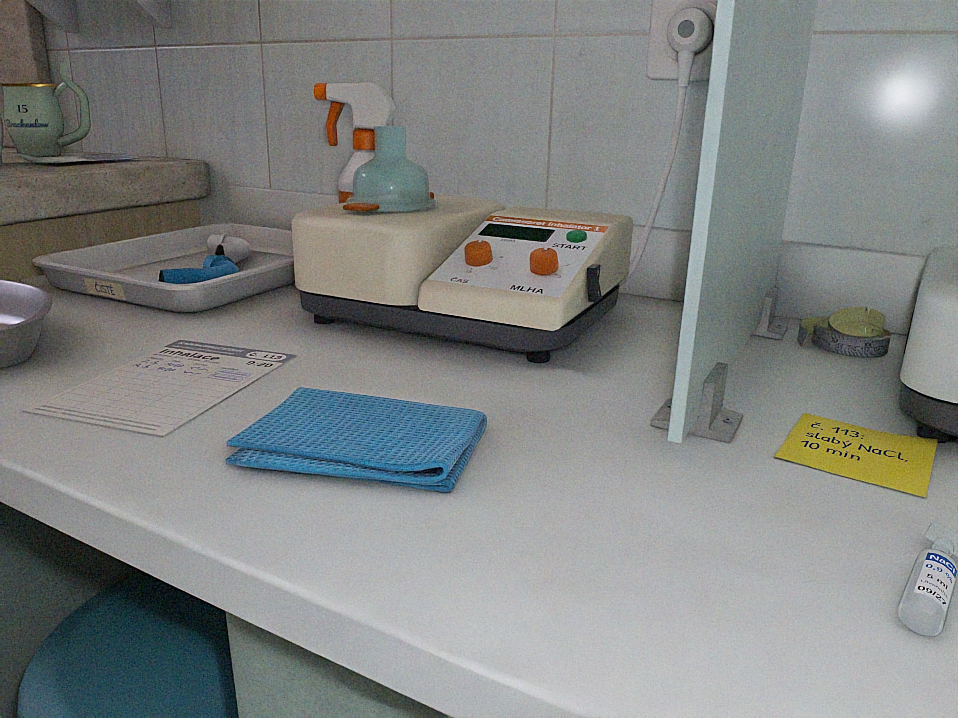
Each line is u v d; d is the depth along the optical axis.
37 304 0.575
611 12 0.692
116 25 1.017
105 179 0.858
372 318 0.581
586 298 0.554
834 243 0.655
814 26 0.614
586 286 0.549
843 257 0.638
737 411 0.466
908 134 0.603
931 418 0.416
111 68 1.047
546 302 0.513
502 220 0.630
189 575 0.321
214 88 0.961
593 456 0.402
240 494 0.355
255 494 0.355
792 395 0.494
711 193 0.349
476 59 0.771
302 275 0.597
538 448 0.410
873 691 0.242
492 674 0.249
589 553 0.315
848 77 0.613
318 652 0.292
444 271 0.564
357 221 0.564
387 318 0.574
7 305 0.603
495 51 0.759
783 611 0.281
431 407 0.432
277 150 0.938
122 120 1.066
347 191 0.747
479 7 0.753
